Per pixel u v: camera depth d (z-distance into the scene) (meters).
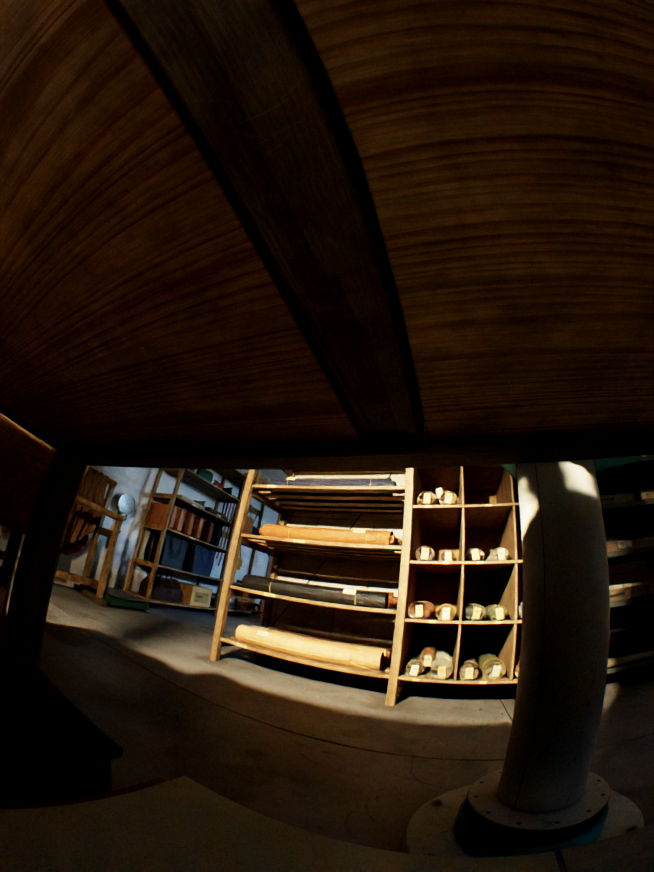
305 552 2.197
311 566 2.290
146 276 0.189
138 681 0.910
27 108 0.063
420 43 0.063
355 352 0.235
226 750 0.604
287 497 2.206
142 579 3.070
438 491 1.754
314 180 0.127
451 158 0.109
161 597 2.928
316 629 2.033
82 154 0.104
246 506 2.039
